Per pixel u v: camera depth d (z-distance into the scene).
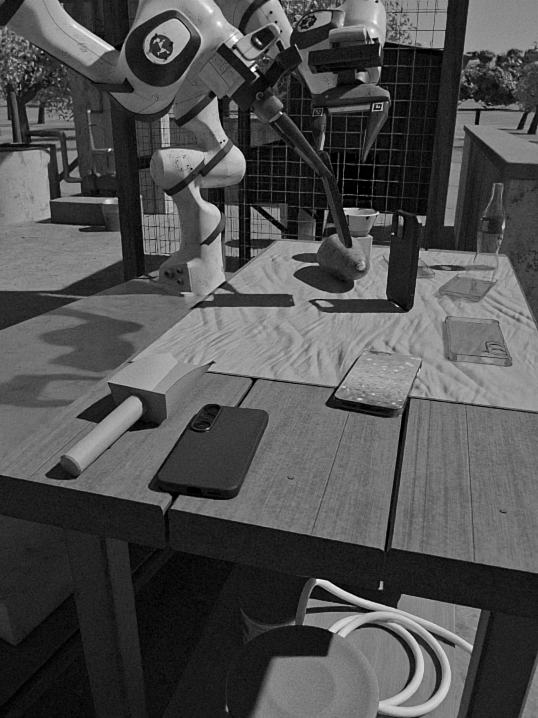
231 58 0.851
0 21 0.775
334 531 0.482
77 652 1.091
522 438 0.619
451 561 0.454
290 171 3.547
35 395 1.075
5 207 5.877
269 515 0.500
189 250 1.611
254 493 0.528
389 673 1.052
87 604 0.658
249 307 1.002
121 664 0.689
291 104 3.400
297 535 0.482
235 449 0.574
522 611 0.453
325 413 0.666
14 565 1.108
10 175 5.798
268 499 0.520
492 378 0.752
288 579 1.098
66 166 6.186
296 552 0.489
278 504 0.514
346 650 0.874
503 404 0.686
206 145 1.528
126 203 2.213
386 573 0.473
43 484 0.537
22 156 5.815
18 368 1.183
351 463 0.573
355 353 0.822
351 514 0.502
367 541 0.471
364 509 0.508
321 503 0.515
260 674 0.836
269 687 0.816
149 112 0.920
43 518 0.554
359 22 1.054
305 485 0.540
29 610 1.073
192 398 0.696
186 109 1.473
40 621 1.105
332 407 0.679
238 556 0.507
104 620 0.661
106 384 0.728
